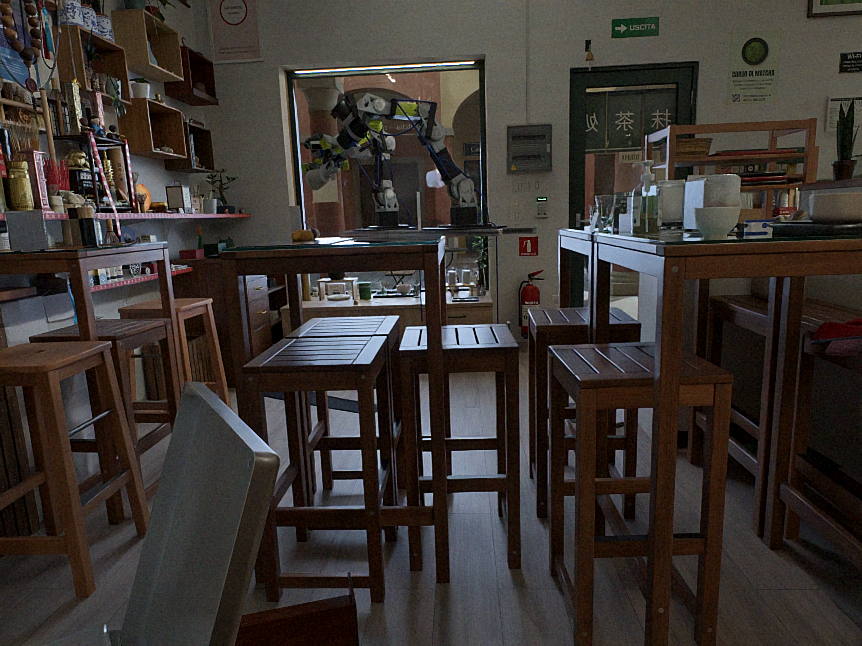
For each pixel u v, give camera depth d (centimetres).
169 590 91.5
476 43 419.2
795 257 112.6
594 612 160.0
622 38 413.1
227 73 432.9
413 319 414.6
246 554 66.1
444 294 215.8
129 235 311.5
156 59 367.3
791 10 403.6
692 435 246.5
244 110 437.3
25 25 259.9
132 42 327.1
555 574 176.1
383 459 192.2
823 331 165.3
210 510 83.7
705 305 235.8
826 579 170.1
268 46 427.6
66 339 210.9
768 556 182.3
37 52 246.4
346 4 419.1
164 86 381.1
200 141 408.9
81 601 173.3
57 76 279.9
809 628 150.9
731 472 240.3
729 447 213.5
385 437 191.4
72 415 240.8
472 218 188.5
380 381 187.8
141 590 98.1
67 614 167.6
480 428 300.5
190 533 89.0
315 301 445.4
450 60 434.9
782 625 152.3
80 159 271.5
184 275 377.8
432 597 168.9
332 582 168.0
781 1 402.9
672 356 117.3
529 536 198.7
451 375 402.0
